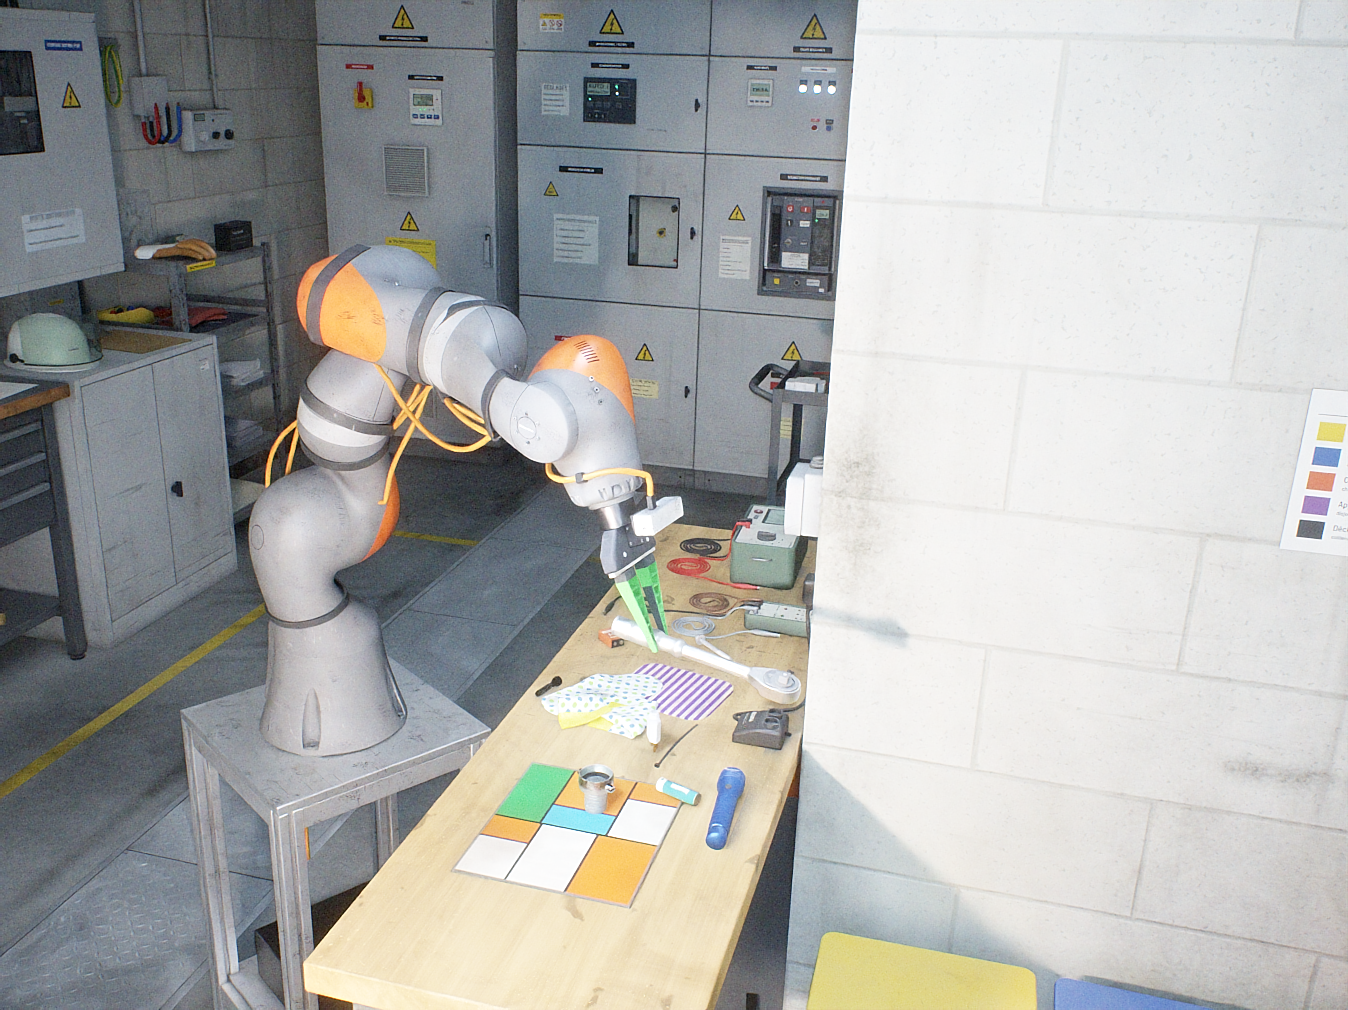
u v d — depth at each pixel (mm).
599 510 1562
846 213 1607
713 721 1925
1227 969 1801
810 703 1846
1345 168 1440
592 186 5103
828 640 1805
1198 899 1778
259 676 3707
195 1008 2420
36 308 3985
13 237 3659
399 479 5457
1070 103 1496
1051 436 1627
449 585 4374
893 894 1911
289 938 1940
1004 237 1564
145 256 4307
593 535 4876
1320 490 1557
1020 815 1812
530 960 1404
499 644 3949
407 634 3997
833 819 1898
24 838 2920
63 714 3464
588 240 5180
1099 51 1470
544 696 1985
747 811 1696
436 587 4356
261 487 4906
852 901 1935
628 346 5281
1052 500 1653
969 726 1789
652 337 5240
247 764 1971
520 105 5076
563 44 4963
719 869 1572
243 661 3794
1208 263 1511
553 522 4999
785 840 2694
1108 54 1468
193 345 4061
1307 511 1569
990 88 1514
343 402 1790
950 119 1538
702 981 1380
